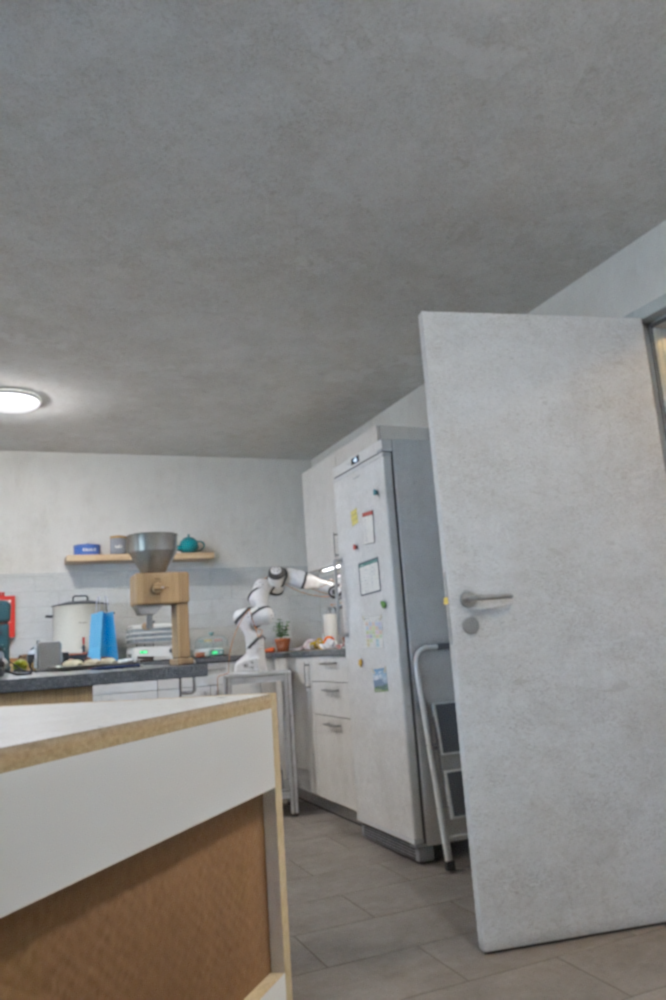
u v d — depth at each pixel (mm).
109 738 714
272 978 971
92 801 680
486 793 2392
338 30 1881
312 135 2261
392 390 4619
